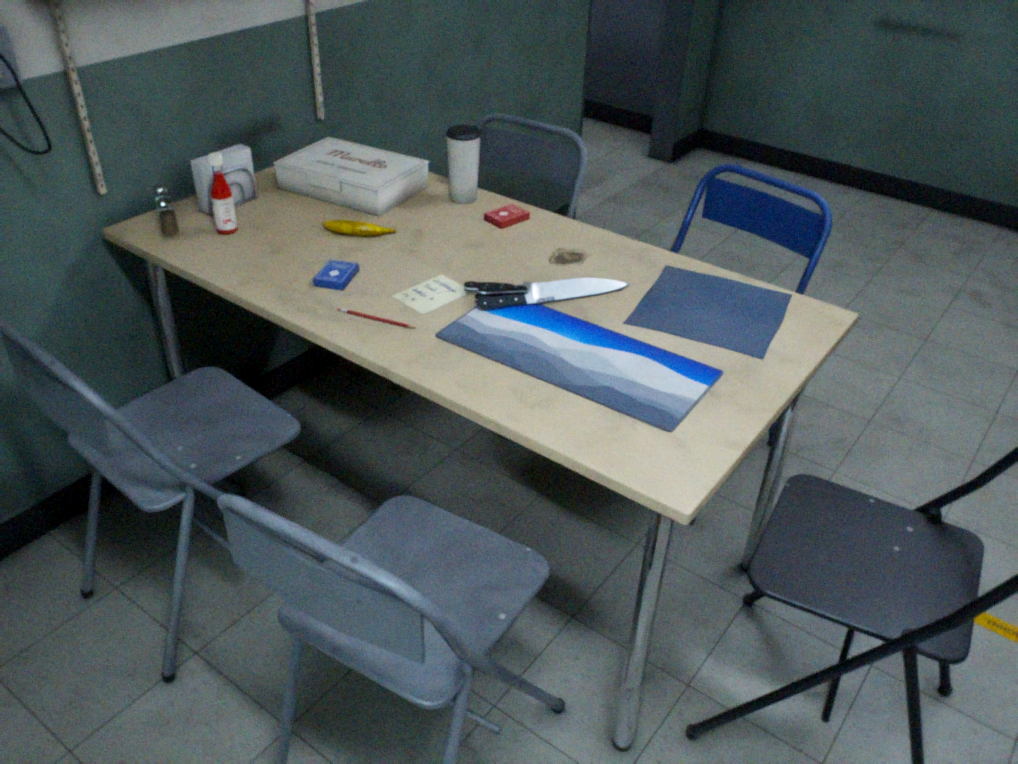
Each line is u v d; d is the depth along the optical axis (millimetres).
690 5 4047
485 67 3009
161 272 2116
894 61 3922
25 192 1903
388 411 2723
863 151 4179
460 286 1865
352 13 2451
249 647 1993
